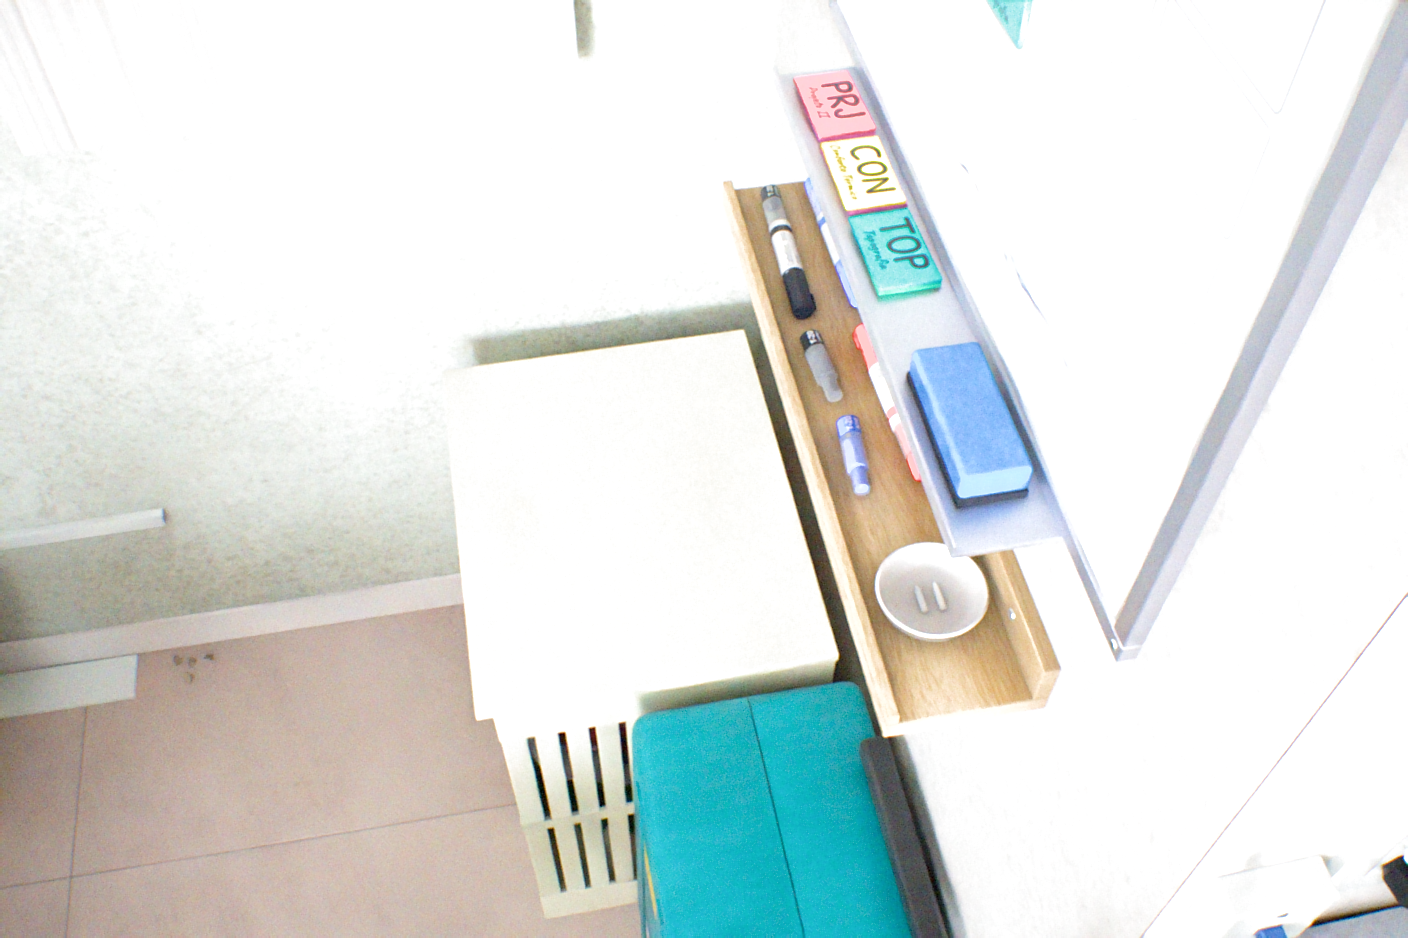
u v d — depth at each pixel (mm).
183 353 1465
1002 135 733
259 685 1853
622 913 1656
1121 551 660
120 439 1550
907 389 795
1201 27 512
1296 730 535
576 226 1432
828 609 1452
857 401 961
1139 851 710
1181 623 624
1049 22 650
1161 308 581
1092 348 659
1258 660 558
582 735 1292
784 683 1284
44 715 1821
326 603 1873
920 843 1193
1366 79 414
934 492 737
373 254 1408
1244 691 573
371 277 1432
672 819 1154
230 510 1687
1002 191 746
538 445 1410
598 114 1324
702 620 1277
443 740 1803
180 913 1652
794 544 1332
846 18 1006
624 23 1248
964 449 733
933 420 758
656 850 1145
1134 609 647
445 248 1421
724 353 1493
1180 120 540
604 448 1408
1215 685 599
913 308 837
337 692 1847
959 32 774
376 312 1473
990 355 797
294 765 1778
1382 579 464
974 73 761
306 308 1449
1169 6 534
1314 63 445
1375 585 469
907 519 896
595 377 1470
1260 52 475
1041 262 706
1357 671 494
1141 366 609
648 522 1349
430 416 1622
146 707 1830
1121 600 668
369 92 1185
